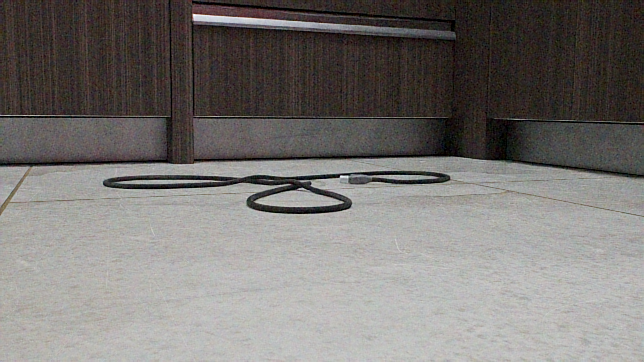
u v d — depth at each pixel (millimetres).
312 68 1255
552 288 373
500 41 1278
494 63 1299
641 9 961
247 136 1299
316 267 417
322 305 336
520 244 496
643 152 1033
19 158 1141
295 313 323
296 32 1234
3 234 514
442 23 1369
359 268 416
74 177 936
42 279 381
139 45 1125
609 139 1098
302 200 723
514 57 1239
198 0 1156
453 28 1378
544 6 1157
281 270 408
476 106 1361
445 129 1478
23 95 1063
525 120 1303
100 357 263
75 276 389
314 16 1261
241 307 331
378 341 285
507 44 1258
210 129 1268
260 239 505
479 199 746
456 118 1434
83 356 264
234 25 1181
